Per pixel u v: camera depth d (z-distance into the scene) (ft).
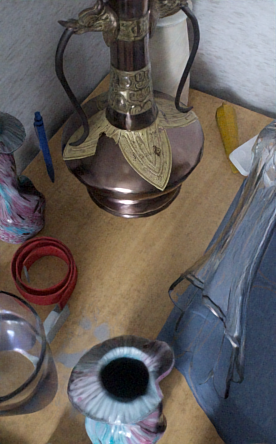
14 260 2.106
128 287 2.093
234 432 1.732
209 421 1.777
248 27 2.326
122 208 2.241
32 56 2.171
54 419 1.799
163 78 2.264
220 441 1.734
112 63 1.788
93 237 2.231
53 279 2.124
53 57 2.324
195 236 2.217
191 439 1.743
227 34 2.424
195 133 2.104
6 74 2.062
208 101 2.679
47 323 1.902
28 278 2.082
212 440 1.737
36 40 2.143
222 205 2.303
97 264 2.157
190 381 1.852
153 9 1.606
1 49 1.958
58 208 2.322
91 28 1.605
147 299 2.061
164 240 2.211
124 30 1.618
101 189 2.008
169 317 2.008
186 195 2.340
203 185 2.368
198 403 1.810
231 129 2.450
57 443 1.749
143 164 1.980
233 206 2.293
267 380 1.831
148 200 2.227
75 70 2.558
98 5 1.555
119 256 2.175
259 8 2.211
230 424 1.749
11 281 2.123
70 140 2.094
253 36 2.352
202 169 2.421
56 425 1.787
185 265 2.141
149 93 1.887
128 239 2.220
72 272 2.056
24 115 2.320
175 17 2.039
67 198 2.352
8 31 1.944
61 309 2.010
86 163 2.023
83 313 2.035
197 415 1.792
